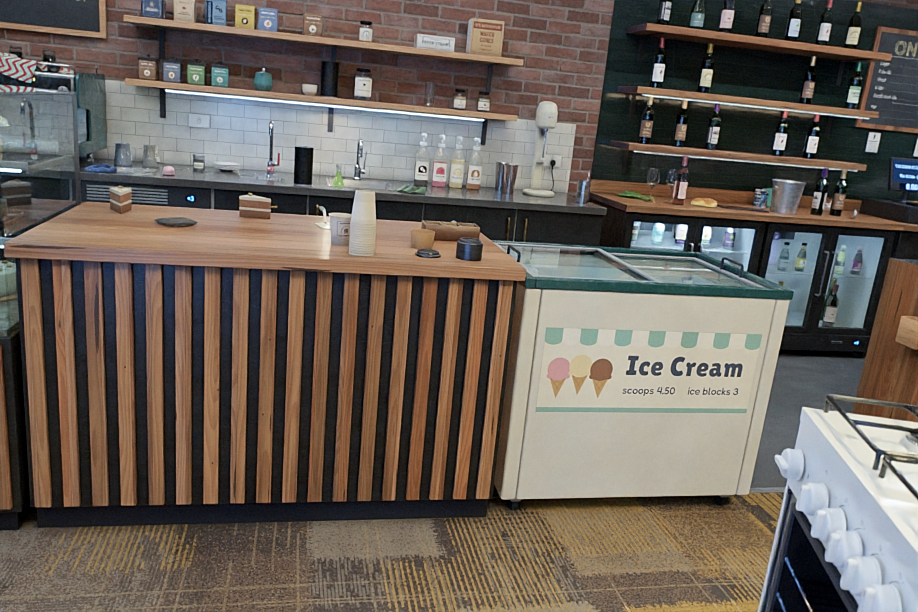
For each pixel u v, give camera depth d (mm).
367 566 2303
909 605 921
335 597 2147
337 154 4577
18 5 4021
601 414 2603
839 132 5211
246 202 2731
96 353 2161
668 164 5024
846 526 1127
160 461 2286
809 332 4908
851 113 4857
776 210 4746
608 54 4744
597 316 2498
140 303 2165
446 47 4365
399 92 4567
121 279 2119
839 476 1175
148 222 2474
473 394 2433
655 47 4792
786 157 4868
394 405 2388
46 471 2225
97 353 2161
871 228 4751
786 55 4981
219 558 2272
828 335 4944
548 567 2387
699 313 2572
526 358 2488
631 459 2678
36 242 2045
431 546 2439
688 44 4829
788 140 5151
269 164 4220
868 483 1086
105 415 2217
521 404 2531
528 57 4659
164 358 2221
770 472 3212
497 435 2511
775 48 4752
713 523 2751
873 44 5074
